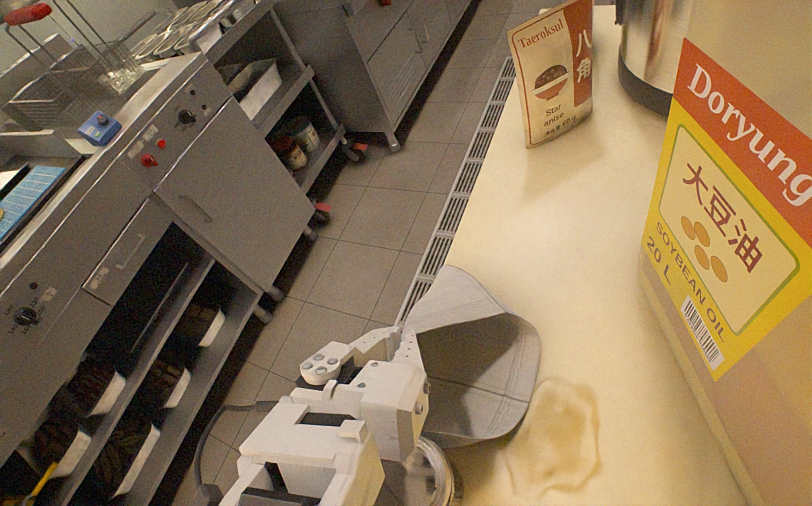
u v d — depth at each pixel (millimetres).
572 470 316
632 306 375
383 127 1802
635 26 439
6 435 804
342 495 146
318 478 164
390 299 1500
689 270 259
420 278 1507
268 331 1592
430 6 1909
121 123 989
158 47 1287
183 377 1321
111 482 1214
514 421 342
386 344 276
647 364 342
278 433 182
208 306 1492
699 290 252
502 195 501
